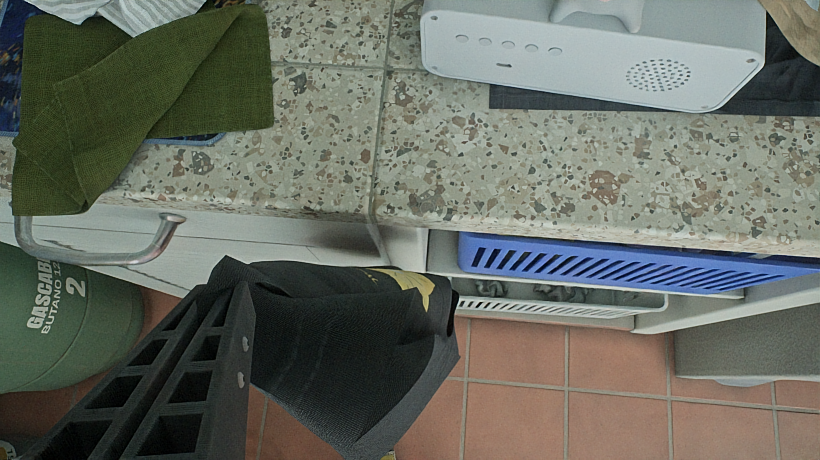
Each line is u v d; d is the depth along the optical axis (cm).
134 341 120.7
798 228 31.9
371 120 34.9
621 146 33.8
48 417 118.1
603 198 32.9
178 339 9.2
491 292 115.6
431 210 33.2
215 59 36.0
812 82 34.3
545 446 112.5
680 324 97.2
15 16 38.0
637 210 32.6
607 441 112.3
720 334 97.8
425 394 38.1
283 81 35.9
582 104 34.5
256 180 34.1
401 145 34.4
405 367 14.5
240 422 8.7
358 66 36.0
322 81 35.8
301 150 34.6
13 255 84.2
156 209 43.5
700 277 62.1
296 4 37.5
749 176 32.9
